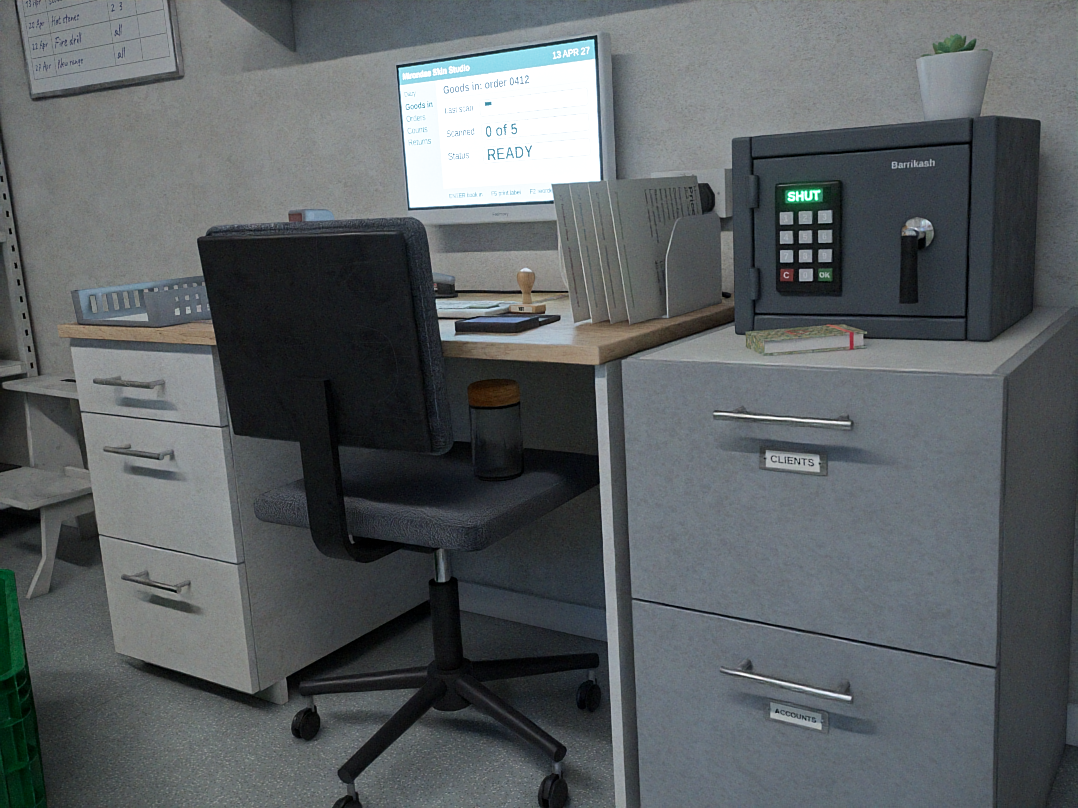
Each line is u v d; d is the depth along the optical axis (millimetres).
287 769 1805
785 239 1458
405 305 1379
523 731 1675
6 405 3384
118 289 2097
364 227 1407
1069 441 1568
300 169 2468
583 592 2253
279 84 2451
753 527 1328
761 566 1333
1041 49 1580
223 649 1996
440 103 2098
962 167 1329
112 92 2788
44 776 1835
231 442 1895
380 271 1383
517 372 2235
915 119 1696
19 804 1571
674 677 1440
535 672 1885
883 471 1222
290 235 1447
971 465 1166
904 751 1276
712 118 1884
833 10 1733
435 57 2086
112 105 2798
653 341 1506
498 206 2071
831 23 1739
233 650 1980
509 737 1865
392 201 2333
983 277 1339
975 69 1434
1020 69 1601
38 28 2885
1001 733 1240
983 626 1194
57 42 2853
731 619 1373
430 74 2098
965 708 1224
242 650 1965
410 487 1694
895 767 1287
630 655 1513
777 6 1782
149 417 1982
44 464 3039
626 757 1523
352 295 1419
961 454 1169
